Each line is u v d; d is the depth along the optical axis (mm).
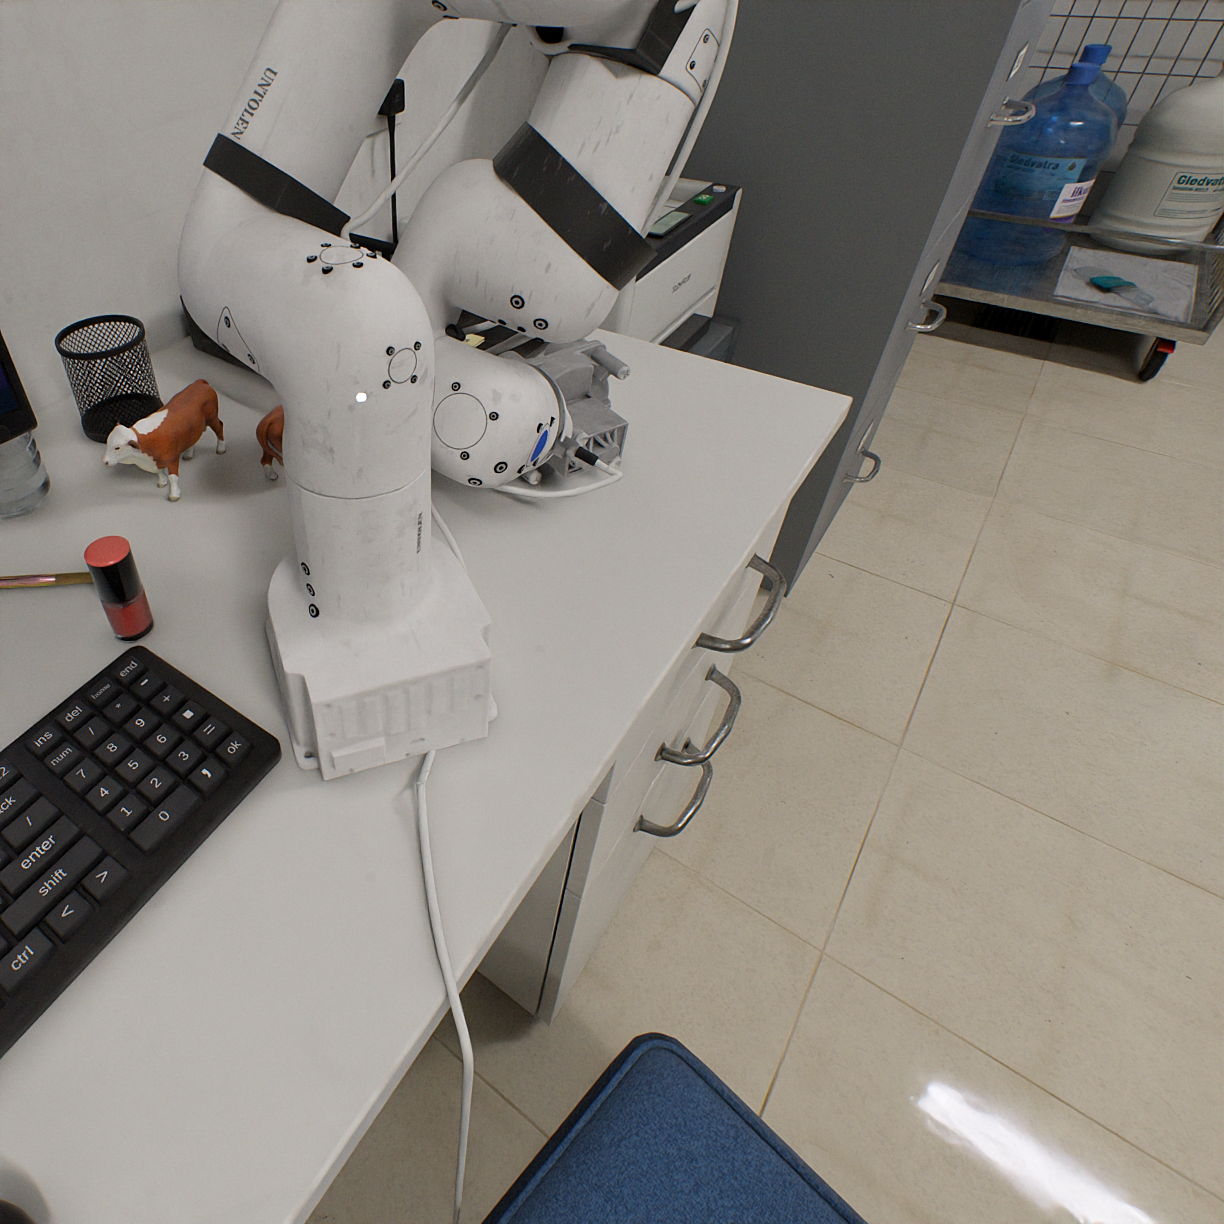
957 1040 963
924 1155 880
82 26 723
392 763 475
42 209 758
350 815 450
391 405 364
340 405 358
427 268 439
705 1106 557
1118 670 1373
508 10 356
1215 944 1029
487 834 436
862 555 1630
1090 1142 881
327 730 439
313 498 403
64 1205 322
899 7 998
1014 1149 880
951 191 1104
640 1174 526
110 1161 333
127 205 825
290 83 406
